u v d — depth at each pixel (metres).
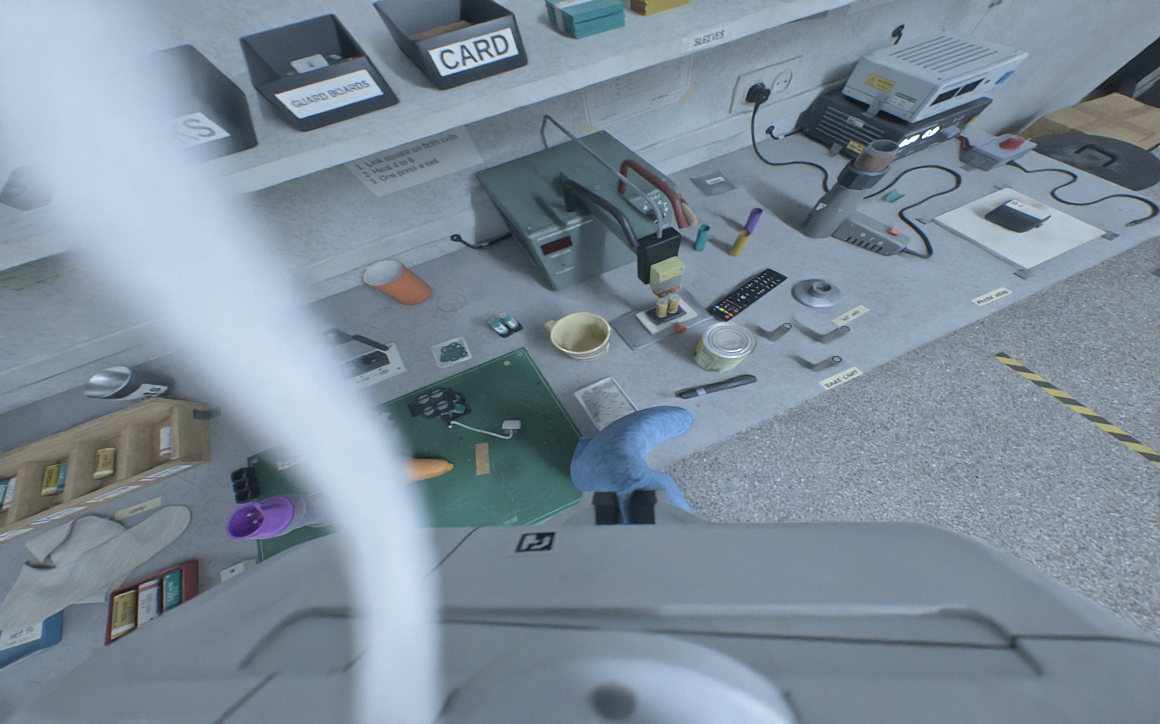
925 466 1.233
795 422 1.348
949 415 1.309
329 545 0.101
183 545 0.514
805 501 1.213
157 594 0.475
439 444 0.552
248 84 0.385
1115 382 1.313
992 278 0.611
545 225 0.506
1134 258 1.564
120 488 0.533
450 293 0.708
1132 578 1.038
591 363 0.601
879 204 0.721
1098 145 1.067
